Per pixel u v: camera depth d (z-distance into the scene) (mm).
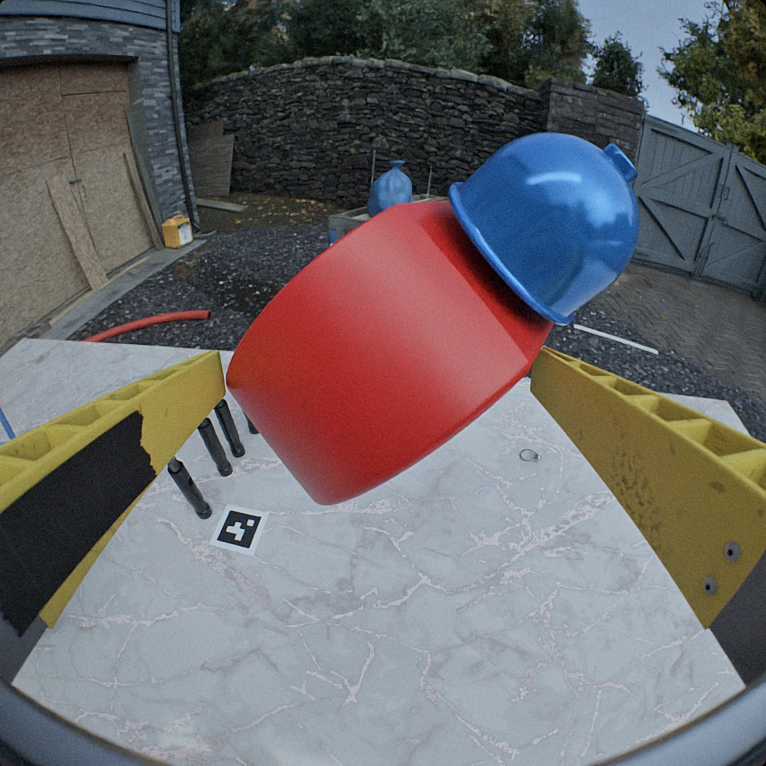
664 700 160
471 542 304
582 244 61
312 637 236
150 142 3033
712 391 1607
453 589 269
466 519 323
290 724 179
